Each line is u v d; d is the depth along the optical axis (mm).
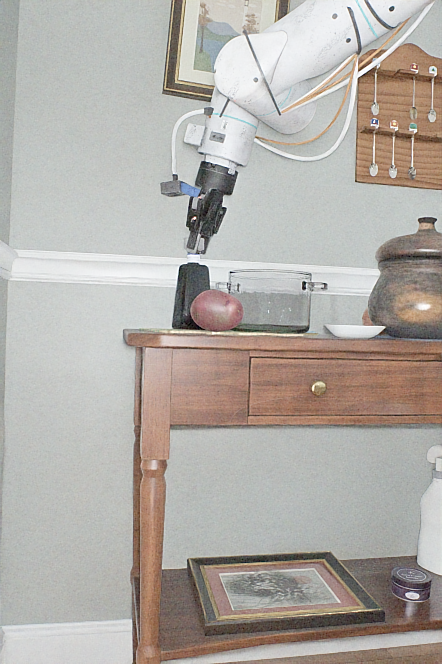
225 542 1278
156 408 874
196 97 1237
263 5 1261
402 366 955
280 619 964
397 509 1358
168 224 1245
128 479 1235
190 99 1251
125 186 1226
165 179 1243
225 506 1277
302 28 808
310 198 1307
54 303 1201
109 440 1226
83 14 1205
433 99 1352
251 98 866
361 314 1334
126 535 1235
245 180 1277
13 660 1179
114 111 1220
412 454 1364
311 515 1316
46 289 1197
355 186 1328
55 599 1208
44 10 1189
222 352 898
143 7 1229
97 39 1211
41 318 1196
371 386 945
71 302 1208
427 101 1349
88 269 1204
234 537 1282
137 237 1233
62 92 1199
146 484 879
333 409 933
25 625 1193
